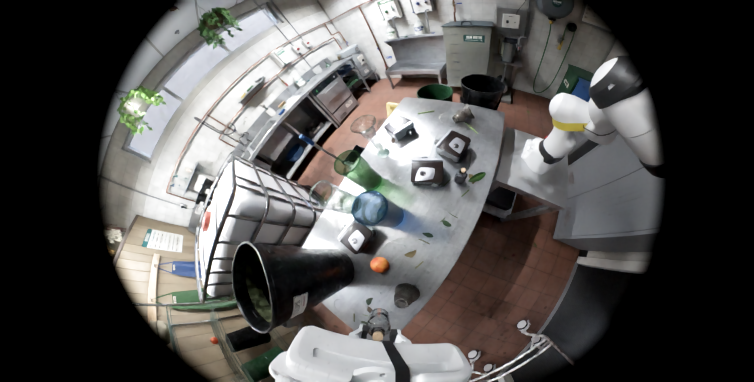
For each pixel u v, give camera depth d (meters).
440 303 0.857
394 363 0.056
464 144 0.474
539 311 0.455
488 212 0.954
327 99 1.897
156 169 0.563
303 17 1.154
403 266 0.421
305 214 1.000
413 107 0.725
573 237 0.477
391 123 0.648
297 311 0.194
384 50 1.945
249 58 1.050
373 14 1.249
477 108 0.578
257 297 0.231
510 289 0.690
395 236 0.477
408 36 1.478
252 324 0.140
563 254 0.588
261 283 0.278
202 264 0.503
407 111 0.726
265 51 1.152
